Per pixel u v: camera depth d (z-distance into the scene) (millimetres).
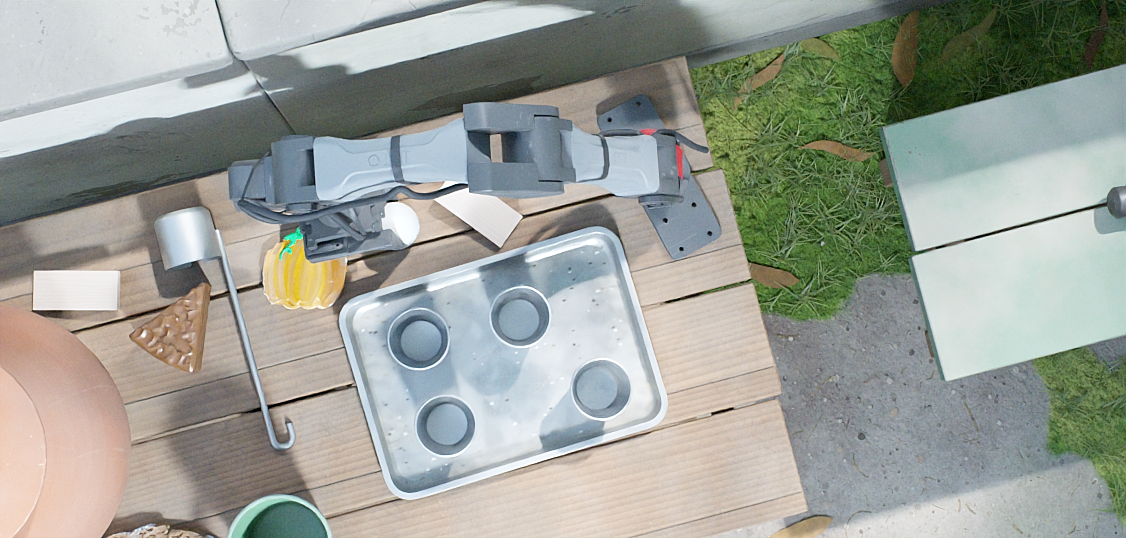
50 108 2062
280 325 2330
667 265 2354
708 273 2356
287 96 2451
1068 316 2697
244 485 2318
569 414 2337
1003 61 3162
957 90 3156
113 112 2276
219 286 2330
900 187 2696
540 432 2334
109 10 2036
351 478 2324
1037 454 3130
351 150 2008
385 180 1993
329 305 2325
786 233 3116
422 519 2325
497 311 2313
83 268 2324
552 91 2360
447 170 1959
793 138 3139
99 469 2091
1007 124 2707
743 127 3138
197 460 2317
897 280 3135
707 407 2347
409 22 2183
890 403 3124
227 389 2323
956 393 3129
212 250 2280
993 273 2696
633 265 2353
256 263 2333
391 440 2326
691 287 2354
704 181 2362
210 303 2328
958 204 2698
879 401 3123
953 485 3121
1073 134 2710
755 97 3140
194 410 2320
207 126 2532
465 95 2820
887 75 3153
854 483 3114
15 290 2319
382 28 2178
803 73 3147
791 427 3115
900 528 3114
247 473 2319
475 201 2328
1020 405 3133
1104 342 3144
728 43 2982
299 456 2322
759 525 3104
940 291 2691
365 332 2332
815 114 3144
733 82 3141
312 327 2332
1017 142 2706
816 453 3114
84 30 2034
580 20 2454
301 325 2331
